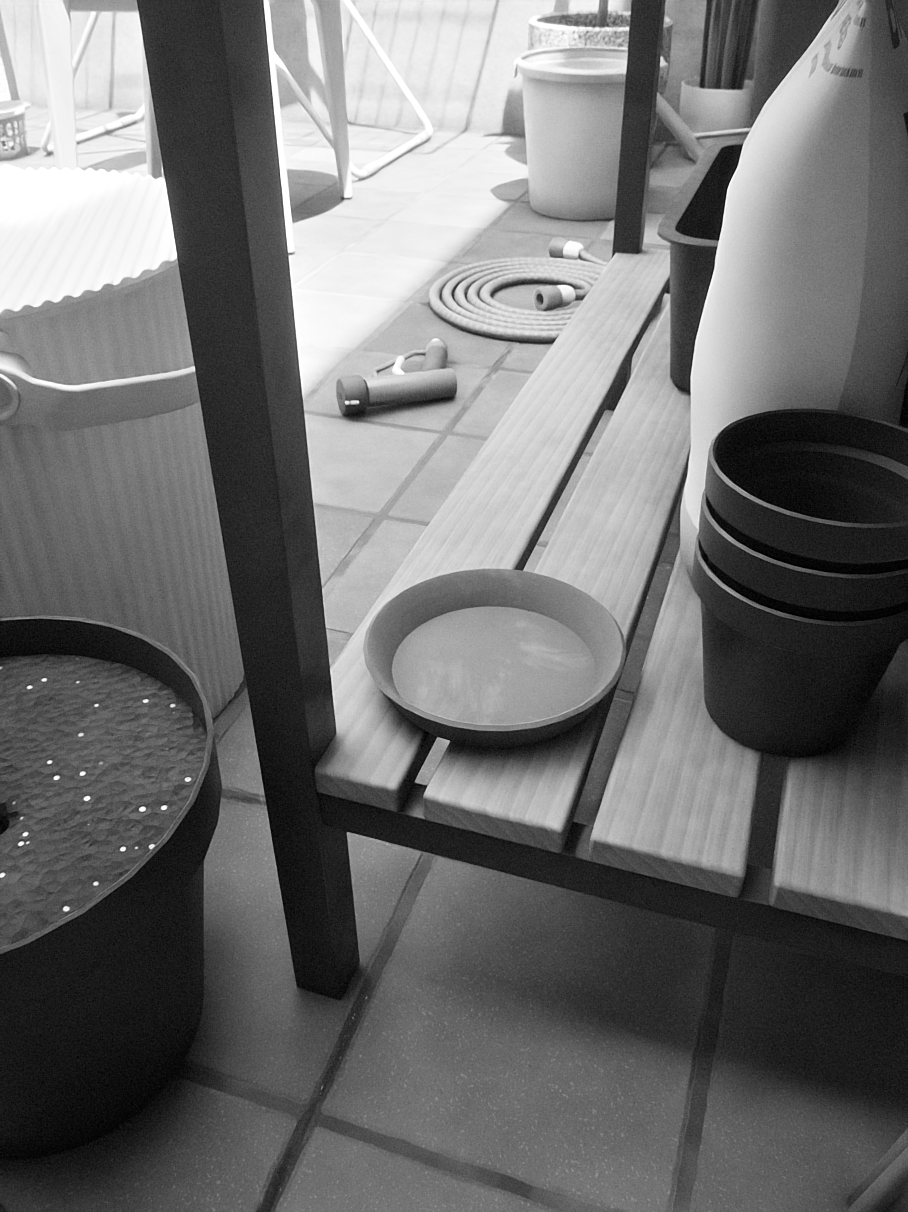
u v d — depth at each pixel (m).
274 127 0.363
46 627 0.590
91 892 0.459
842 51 0.437
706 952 0.649
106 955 0.445
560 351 0.936
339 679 0.567
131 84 2.809
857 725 0.534
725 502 0.451
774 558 0.446
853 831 0.476
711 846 0.470
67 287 0.579
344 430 1.241
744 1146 0.551
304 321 1.532
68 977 0.435
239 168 0.347
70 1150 0.552
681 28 2.311
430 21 2.474
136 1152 0.551
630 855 0.473
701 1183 0.535
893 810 0.486
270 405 0.399
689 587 0.635
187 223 0.364
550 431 0.807
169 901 0.470
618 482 0.741
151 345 0.634
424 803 0.500
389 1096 0.575
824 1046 0.597
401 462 1.174
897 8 1.549
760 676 0.484
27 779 0.514
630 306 1.027
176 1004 0.548
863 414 0.521
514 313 1.518
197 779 0.483
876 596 0.438
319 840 0.540
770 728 0.503
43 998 0.432
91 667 0.589
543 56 1.955
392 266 1.733
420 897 0.686
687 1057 0.592
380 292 1.630
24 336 0.570
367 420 1.262
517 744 0.520
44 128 2.673
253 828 0.736
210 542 0.755
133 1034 0.517
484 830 0.496
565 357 0.924
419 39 2.505
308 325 1.519
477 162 2.314
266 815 0.746
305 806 0.528
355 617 0.938
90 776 0.515
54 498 0.631
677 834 0.476
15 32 2.832
